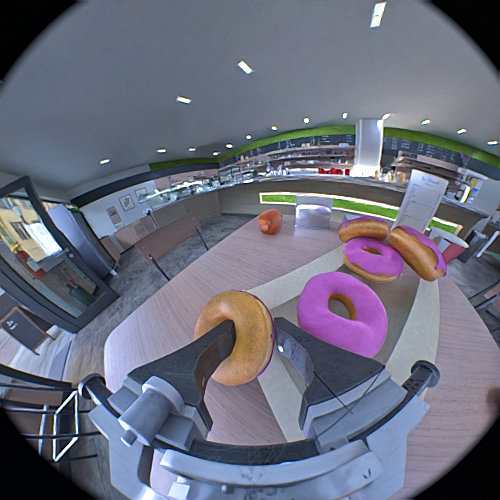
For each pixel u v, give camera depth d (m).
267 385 0.051
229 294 0.106
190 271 0.223
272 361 0.068
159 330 0.105
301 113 1.453
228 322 0.082
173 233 0.526
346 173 1.118
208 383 0.058
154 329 0.105
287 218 0.413
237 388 0.055
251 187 2.308
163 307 0.142
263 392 0.051
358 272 0.110
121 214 2.096
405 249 0.061
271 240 0.289
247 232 0.352
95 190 1.179
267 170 3.513
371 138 1.171
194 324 0.121
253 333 0.067
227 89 0.753
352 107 0.809
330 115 1.298
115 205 1.854
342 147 1.856
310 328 0.067
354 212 1.375
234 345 0.074
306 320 0.075
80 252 0.670
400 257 0.073
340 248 0.189
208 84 0.584
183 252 1.733
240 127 2.105
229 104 1.122
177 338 0.100
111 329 0.464
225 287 0.178
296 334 0.057
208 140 2.493
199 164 4.059
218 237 2.020
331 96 0.736
